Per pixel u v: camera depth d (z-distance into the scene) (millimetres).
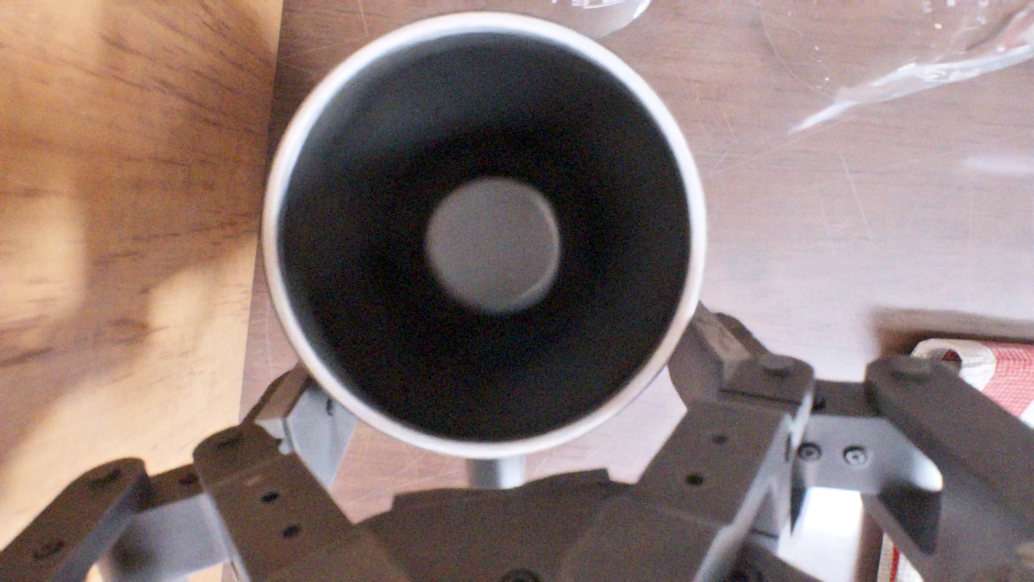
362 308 161
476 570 70
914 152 212
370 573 61
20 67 105
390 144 163
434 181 198
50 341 121
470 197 204
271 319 215
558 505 79
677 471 73
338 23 208
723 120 211
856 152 212
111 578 99
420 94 147
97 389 137
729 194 213
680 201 121
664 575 55
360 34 208
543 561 70
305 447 118
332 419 135
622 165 153
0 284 107
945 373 93
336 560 63
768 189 213
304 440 118
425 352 174
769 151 212
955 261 215
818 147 212
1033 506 66
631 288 157
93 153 126
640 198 150
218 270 188
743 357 109
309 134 119
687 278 120
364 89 125
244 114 191
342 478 220
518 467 130
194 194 167
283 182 118
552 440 122
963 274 215
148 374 157
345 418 143
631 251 163
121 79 131
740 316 216
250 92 193
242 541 72
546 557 71
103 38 124
